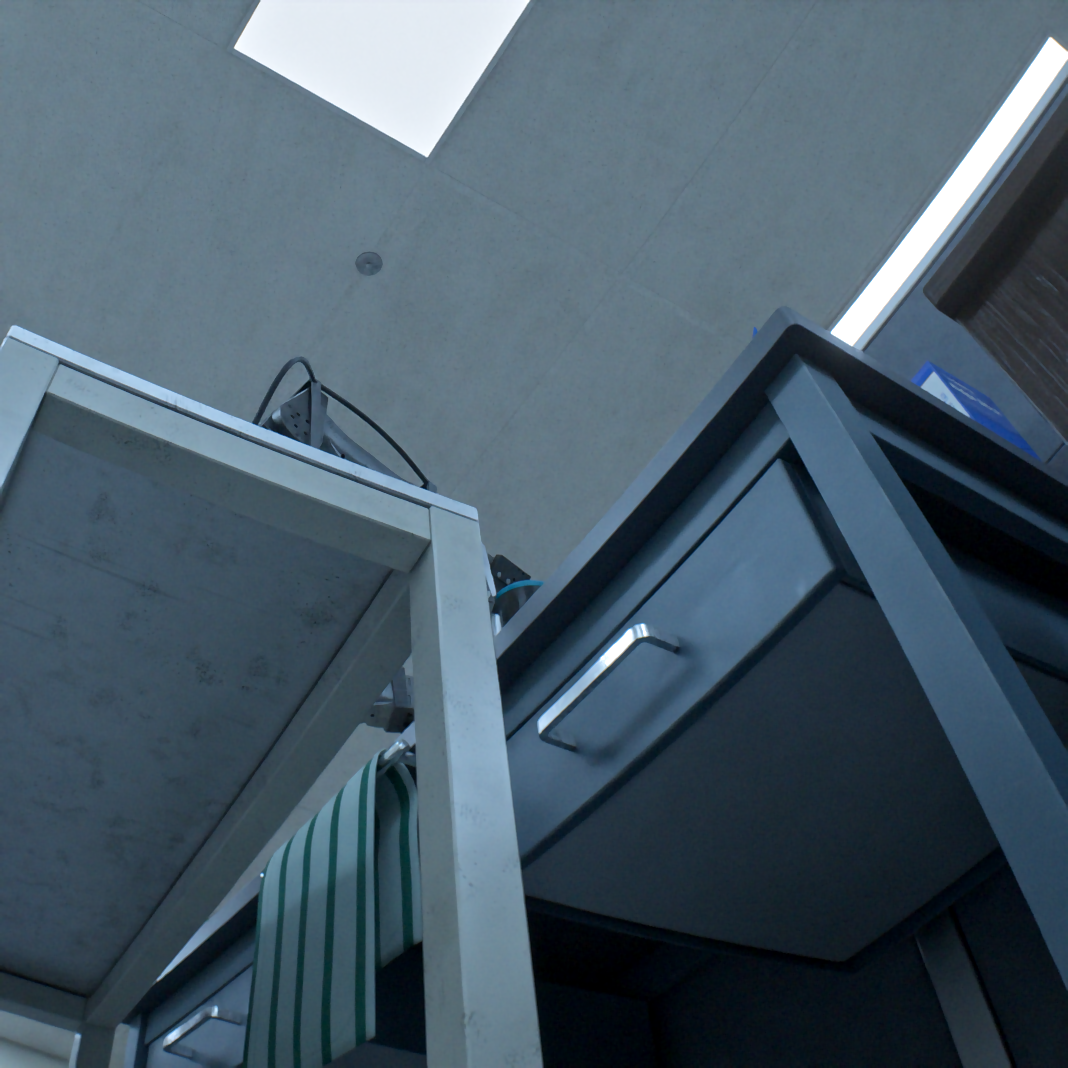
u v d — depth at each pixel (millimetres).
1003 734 446
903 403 800
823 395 726
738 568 724
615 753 727
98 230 2809
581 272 2849
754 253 2830
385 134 2699
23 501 745
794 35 2609
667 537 823
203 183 2759
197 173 2750
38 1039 4576
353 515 700
